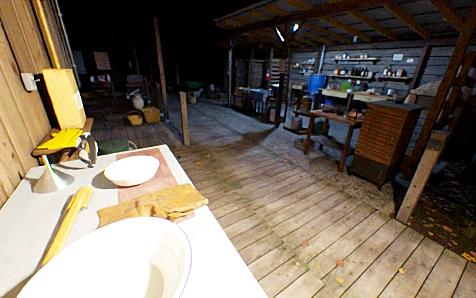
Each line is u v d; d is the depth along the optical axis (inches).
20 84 37.71
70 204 24.32
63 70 44.46
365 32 192.47
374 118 92.27
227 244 21.25
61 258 15.17
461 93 141.78
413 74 178.55
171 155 41.12
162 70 174.36
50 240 20.83
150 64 366.62
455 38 153.28
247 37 297.95
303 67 282.27
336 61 237.43
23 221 23.09
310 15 138.80
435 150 64.43
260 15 175.08
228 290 16.91
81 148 31.92
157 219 19.14
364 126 96.76
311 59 266.28
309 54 271.34
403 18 134.28
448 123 128.73
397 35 183.77
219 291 16.81
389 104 89.75
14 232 21.60
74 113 47.31
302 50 276.04
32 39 48.67
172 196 28.02
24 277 17.24
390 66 194.96
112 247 18.03
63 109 45.89
